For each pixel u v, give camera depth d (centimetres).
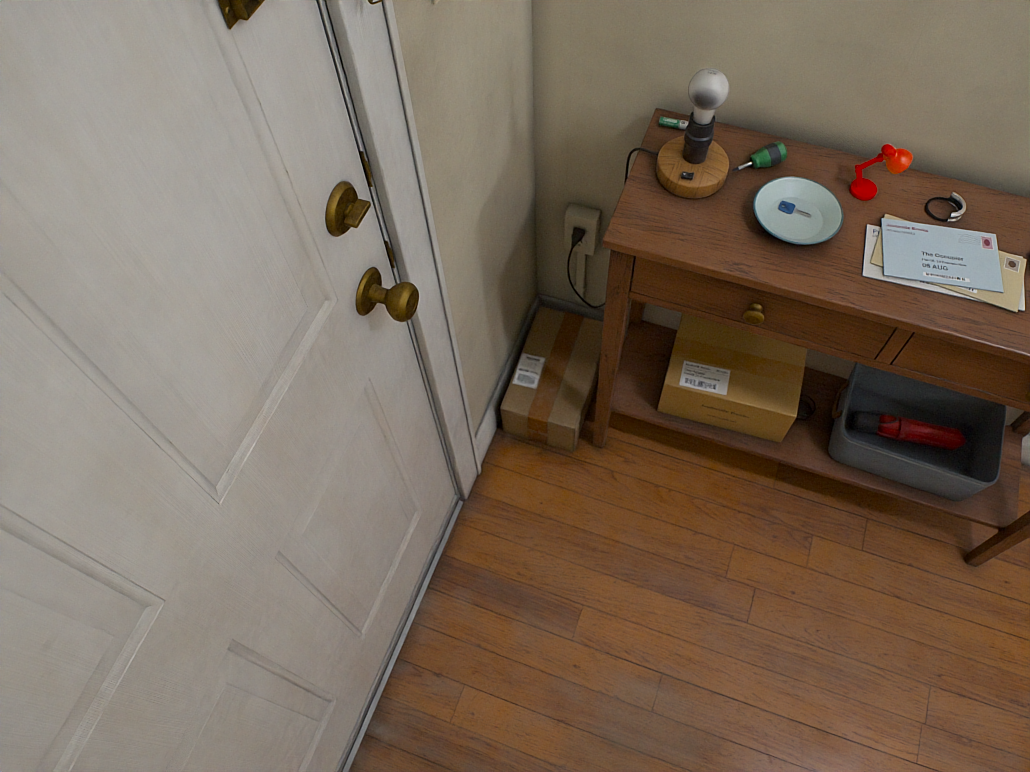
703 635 169.4
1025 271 117.0
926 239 119.5
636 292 133.4
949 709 160.1
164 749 85.7
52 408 55.8
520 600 174.4
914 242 119.2
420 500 155.7
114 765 76.8
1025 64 108.6
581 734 160.3
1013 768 154.1
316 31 73.5
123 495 66.5
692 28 123.4
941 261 117.3
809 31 116.7
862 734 158.5
